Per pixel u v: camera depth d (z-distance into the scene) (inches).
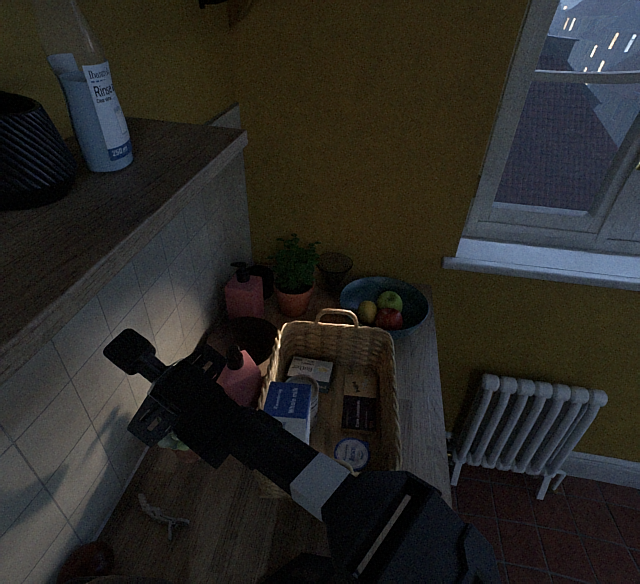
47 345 21.42
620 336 54.94
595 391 56.29
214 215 40.75
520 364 60.20
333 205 49.14
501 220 53.83
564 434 60.20
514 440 63.21
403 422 36.65
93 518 27.58
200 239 38.18
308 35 39.26
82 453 25.41
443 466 33.57
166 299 33.25
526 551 62.94
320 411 36.75
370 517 13.22
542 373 60.67
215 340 41.72
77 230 14.19
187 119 33.78
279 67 41.21
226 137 23.07
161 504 29.99
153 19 27.75
